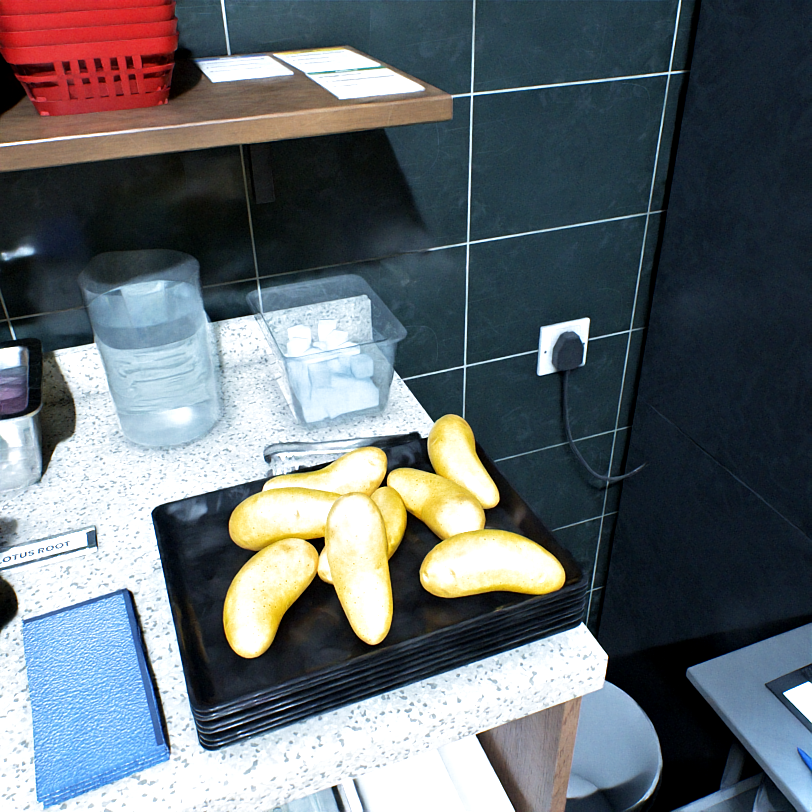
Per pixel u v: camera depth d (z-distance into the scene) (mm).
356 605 583
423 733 601
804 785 766
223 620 584
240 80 767
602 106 1092
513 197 1113
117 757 555
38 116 658
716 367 1139
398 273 1108
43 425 937
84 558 748
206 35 874
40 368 849
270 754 574
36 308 955
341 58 842
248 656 560
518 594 633
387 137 1005
